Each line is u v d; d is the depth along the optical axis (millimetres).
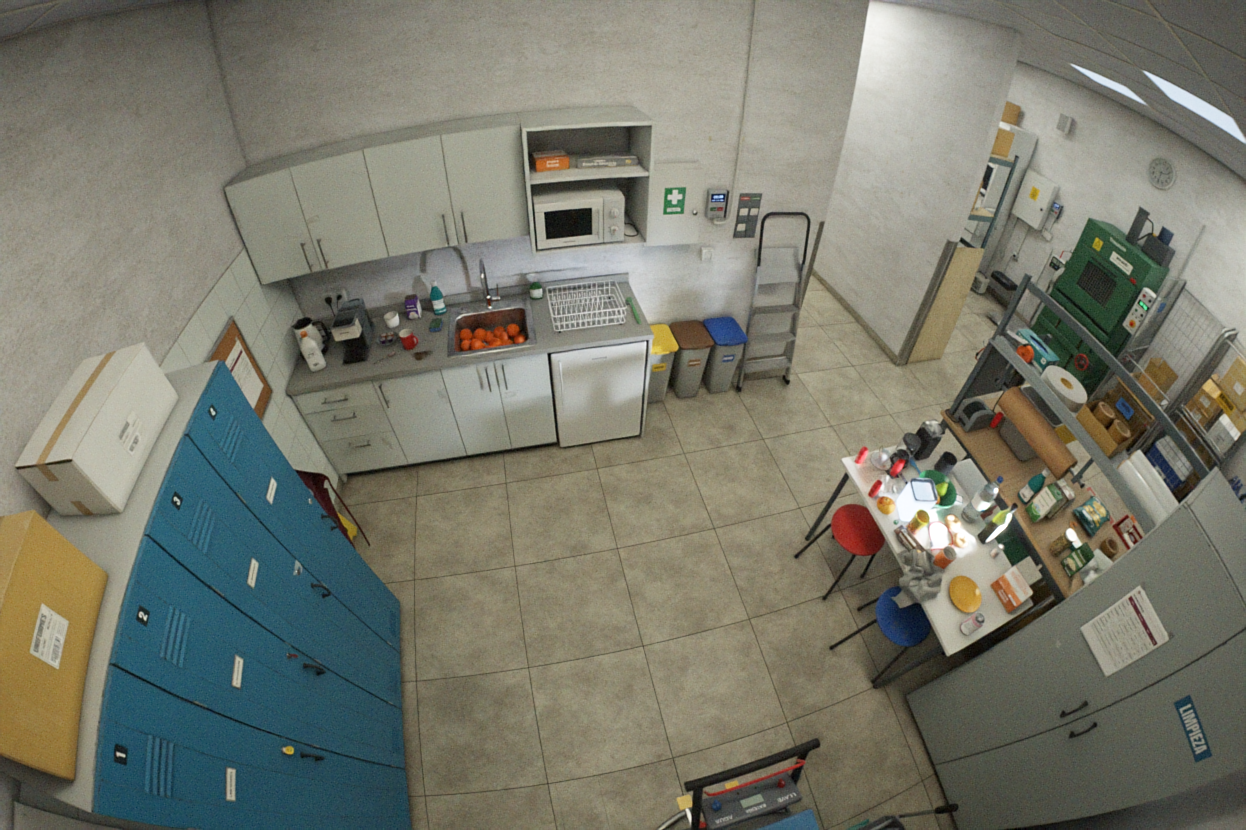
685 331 3284
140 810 425
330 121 1937
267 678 1038
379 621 2008
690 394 3579
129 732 496
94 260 950
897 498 2072
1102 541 1609
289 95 1768
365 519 2821
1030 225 4174
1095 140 2927
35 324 713
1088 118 2903
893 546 1894
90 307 948
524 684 2176
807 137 2537
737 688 2155
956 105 2531
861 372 3845
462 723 2017
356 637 1716
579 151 2396
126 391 805
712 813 1141
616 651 2310
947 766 1609
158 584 726
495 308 2838
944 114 2672
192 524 895
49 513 717
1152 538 798
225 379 1135
